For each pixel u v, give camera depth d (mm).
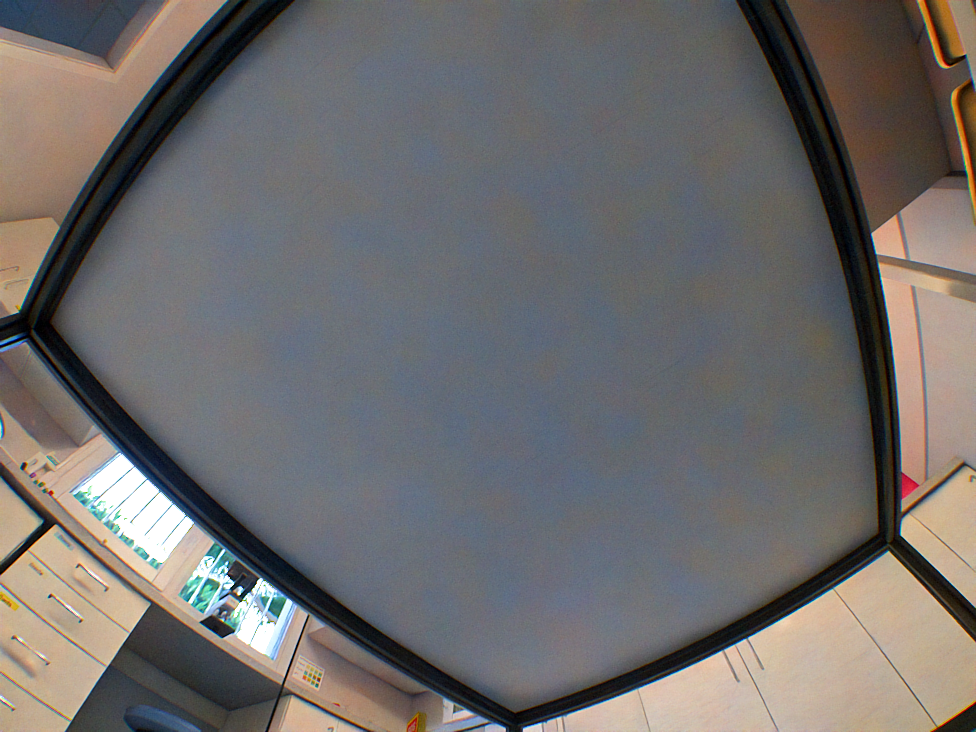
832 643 946
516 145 469
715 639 914
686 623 894
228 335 562
